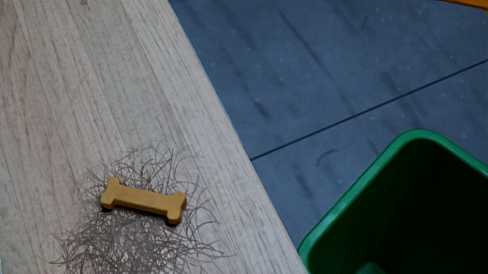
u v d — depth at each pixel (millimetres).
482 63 1549
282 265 435
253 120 1486
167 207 446
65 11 551
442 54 1565
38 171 475
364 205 925
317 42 1593
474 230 964
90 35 538
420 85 1522
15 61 526
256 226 449
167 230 450
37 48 532
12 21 547
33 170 476
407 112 1486
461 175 895
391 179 971
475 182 882
